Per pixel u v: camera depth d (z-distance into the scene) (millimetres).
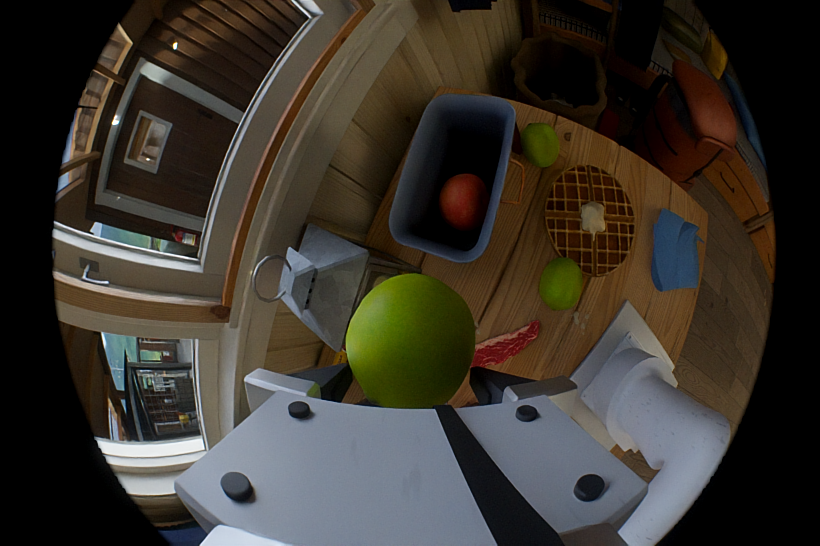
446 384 88
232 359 291
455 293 116
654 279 227
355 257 248
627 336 234
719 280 380
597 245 279
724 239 361
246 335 295
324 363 485
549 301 276
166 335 212
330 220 404
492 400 83
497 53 670
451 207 323
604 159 294
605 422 181
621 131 808
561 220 313
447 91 446
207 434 302
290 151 271
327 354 484
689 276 167
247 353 319
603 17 435
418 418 50
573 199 303
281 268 339
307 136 273
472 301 370
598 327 273
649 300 233
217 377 333
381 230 463
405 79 397
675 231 195
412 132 505
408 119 462
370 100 357
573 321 294
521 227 357
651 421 97
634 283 252
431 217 358
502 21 592
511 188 366
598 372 250
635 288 250
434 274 404
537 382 71
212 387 319
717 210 407
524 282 338
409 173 295
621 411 165
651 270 234
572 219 302
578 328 289
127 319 123
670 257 201
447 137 340
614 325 252
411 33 342
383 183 488
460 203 314
